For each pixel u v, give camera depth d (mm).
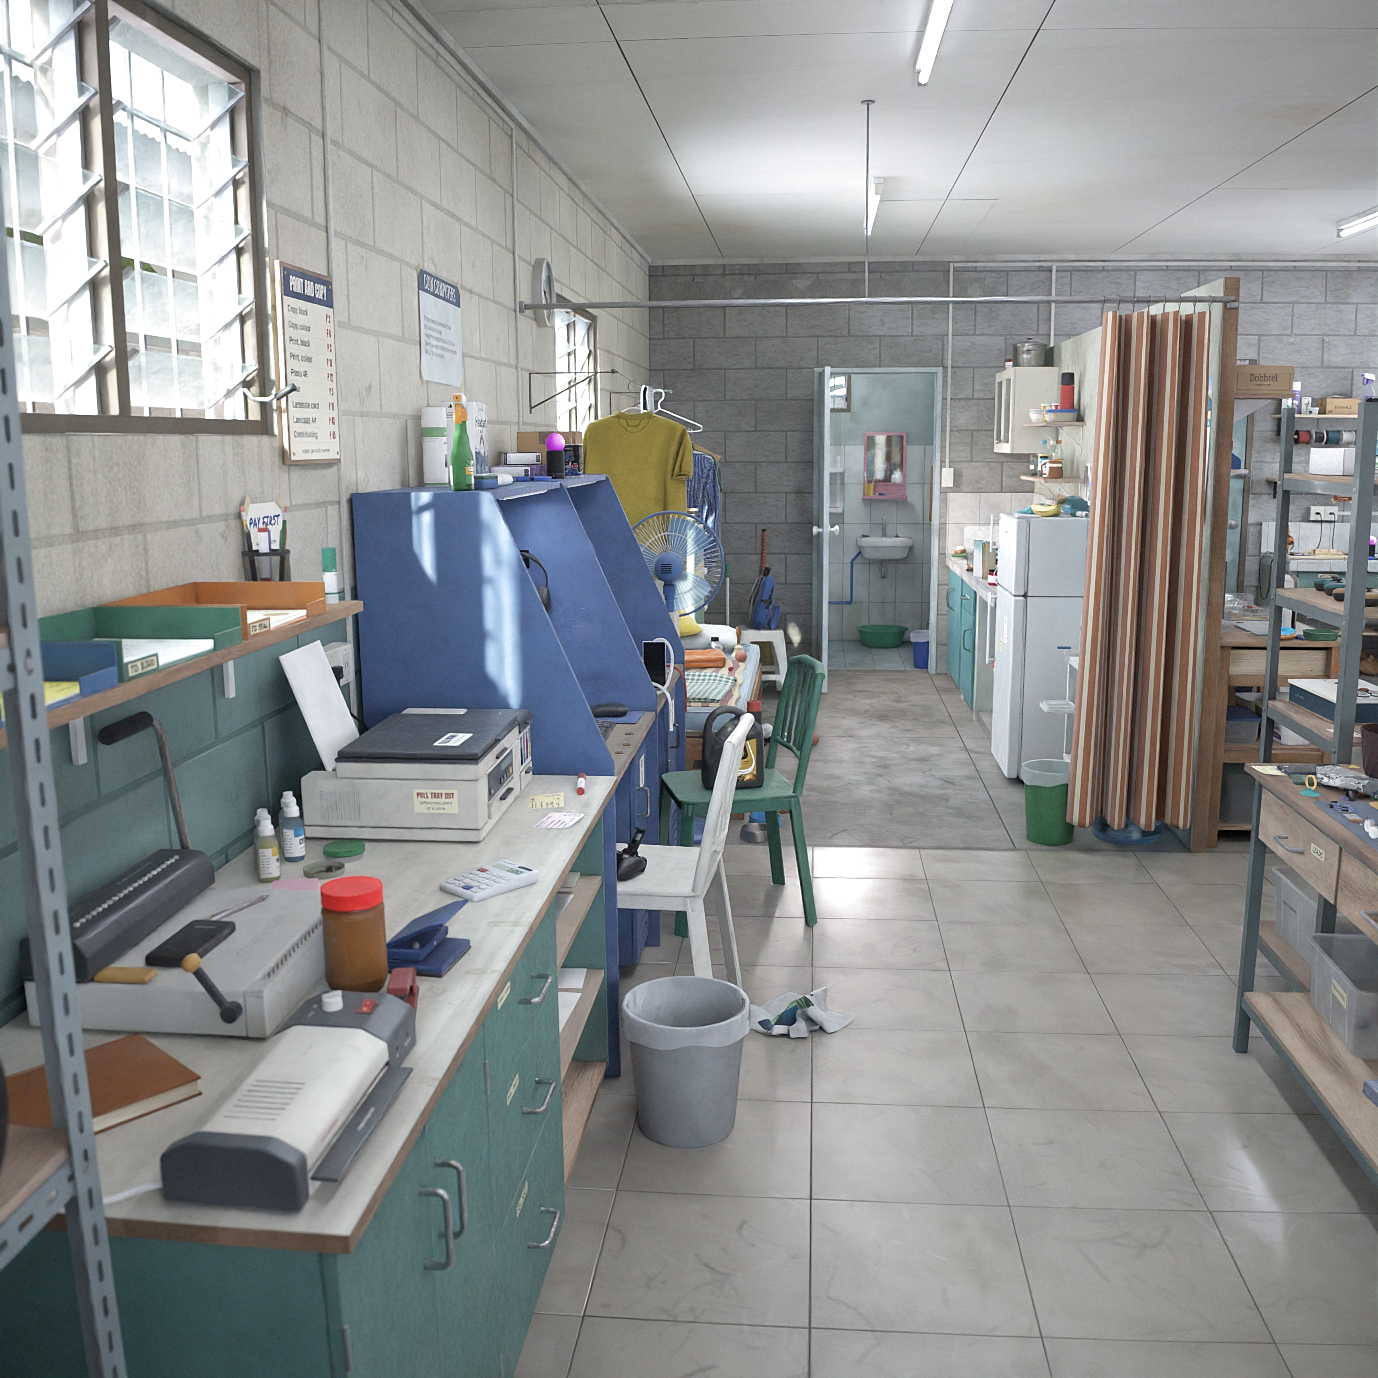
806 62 3950
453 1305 1644
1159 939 3971
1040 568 5572
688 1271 2385
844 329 8237
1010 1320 2232
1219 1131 2843
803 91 4284
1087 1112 2942
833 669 8789
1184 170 5491
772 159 5333
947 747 6522
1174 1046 3259
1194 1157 2741
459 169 3840
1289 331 7981
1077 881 4513
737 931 4086
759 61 3939
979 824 5203
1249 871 3143
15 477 1025
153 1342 1269
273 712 2561
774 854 4486
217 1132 1266
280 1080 1373
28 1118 1381
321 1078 1382
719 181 5785
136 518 2017
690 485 7627
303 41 2634
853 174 5637
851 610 10010
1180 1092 3023
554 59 3898
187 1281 1251
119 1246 1251
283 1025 1535
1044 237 7370
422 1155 1512
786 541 8519
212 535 2284
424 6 3380
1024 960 3828
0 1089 844
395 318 3277
